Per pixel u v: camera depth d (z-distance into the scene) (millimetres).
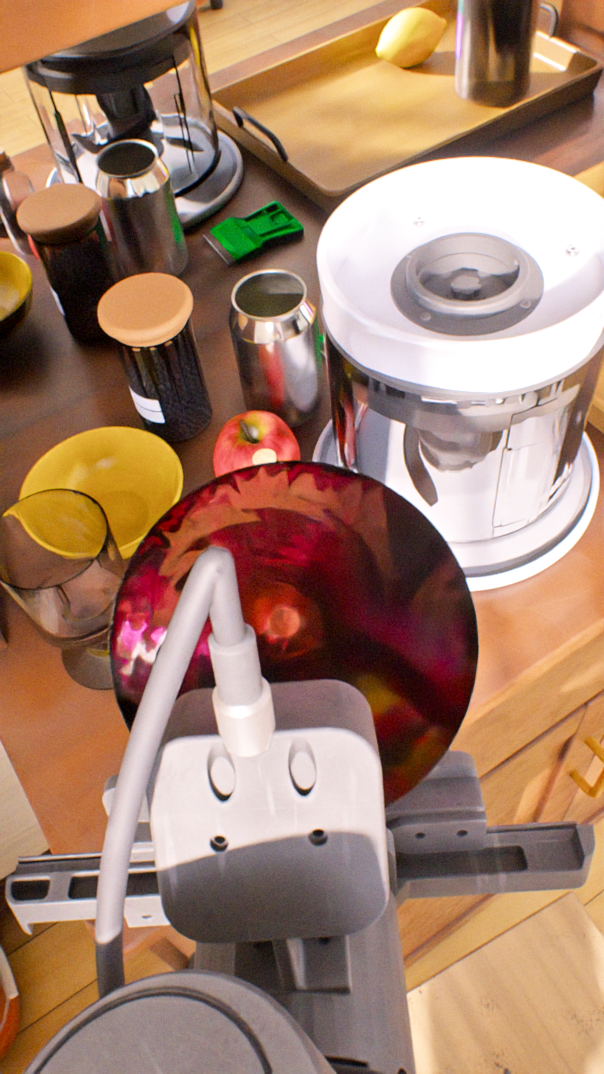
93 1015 149
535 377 456
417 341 440
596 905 1292
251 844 171
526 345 434
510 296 478
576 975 457
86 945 1331
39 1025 1274
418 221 541
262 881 173
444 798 243
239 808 169
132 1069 140
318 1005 199
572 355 457
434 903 1003
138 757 148
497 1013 451
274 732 166
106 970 165
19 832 1240
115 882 157
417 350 450
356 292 512
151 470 654
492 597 583
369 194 524
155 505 644
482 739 608
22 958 1330
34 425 723
